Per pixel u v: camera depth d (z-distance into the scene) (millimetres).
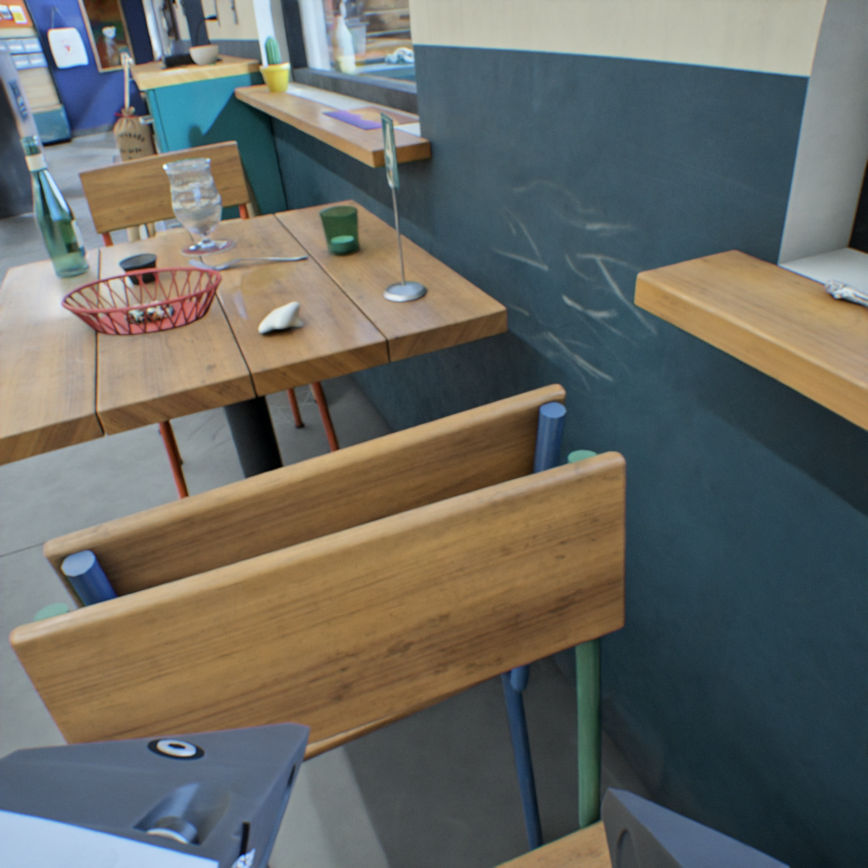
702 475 725
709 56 552
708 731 851
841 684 610
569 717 1191
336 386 2288
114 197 1542
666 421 756
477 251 1092
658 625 897
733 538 706
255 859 86
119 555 419
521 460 537
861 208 556
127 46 8275
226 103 2298
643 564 889
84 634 349
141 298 993
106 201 1538
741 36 515
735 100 542
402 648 428
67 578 412
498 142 930
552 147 812
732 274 543
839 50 471
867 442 519
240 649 386
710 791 883
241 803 81
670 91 607
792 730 693
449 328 869
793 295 501
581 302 849
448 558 412
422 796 1090
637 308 747
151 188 1570
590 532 445
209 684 388
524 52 807
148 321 930
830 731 639
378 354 845
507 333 1073
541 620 461
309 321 903
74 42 7958
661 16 586
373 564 395
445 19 966
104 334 919
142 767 84
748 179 556
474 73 936
